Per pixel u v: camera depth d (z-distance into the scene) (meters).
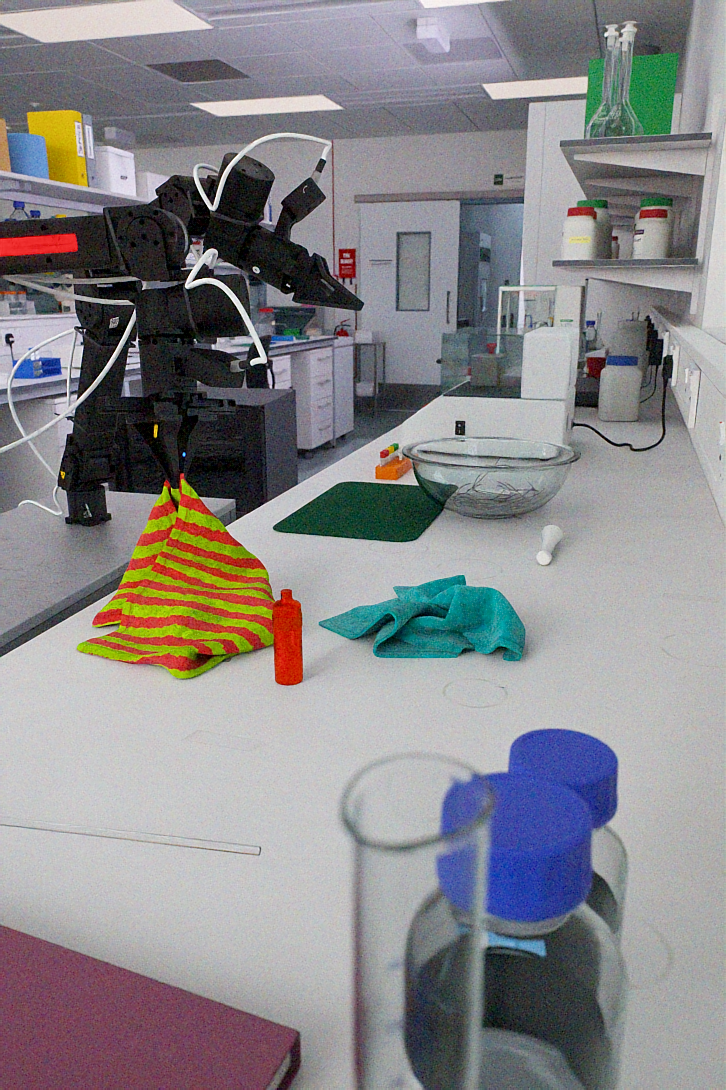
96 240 0.849
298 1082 0.401
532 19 4.817
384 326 8.941
